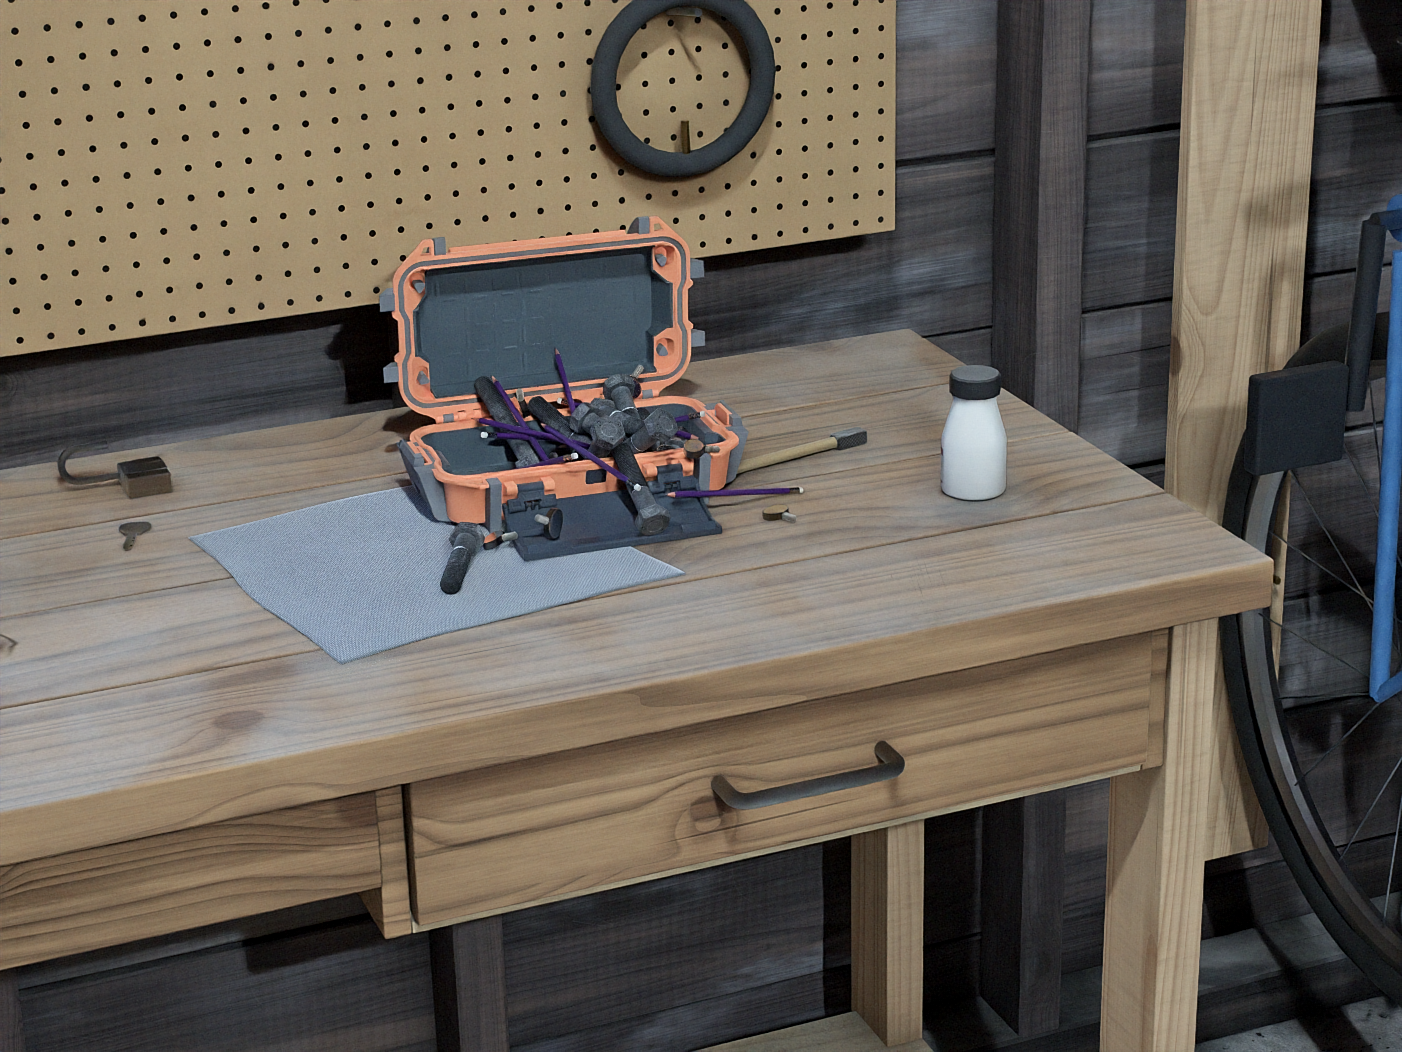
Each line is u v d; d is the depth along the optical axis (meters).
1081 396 2.850
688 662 1.942
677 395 2.455
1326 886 2.745
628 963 2.876
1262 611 2.799
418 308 2.252
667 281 2.297
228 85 2.275
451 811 1.911
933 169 2.688
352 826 1.893
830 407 2.419
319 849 1.889
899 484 2.245
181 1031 2.700
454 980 2.697
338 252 2.362
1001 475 2.208
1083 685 2.084
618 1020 2.906
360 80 2.316
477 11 2.335
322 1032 2.762
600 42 2.355
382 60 2.318
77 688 1.925
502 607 2.033
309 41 2.288
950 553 2.112
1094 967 3.117
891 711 2.024
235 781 1.816
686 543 2.141
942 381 2.474
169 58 2.248
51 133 2.233
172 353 2.456
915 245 2.710
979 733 2.062
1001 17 2.644
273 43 2.277
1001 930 2.988
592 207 2.438
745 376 2.498
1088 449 2.309
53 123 2.231
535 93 2.380
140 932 1.859
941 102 2.667
